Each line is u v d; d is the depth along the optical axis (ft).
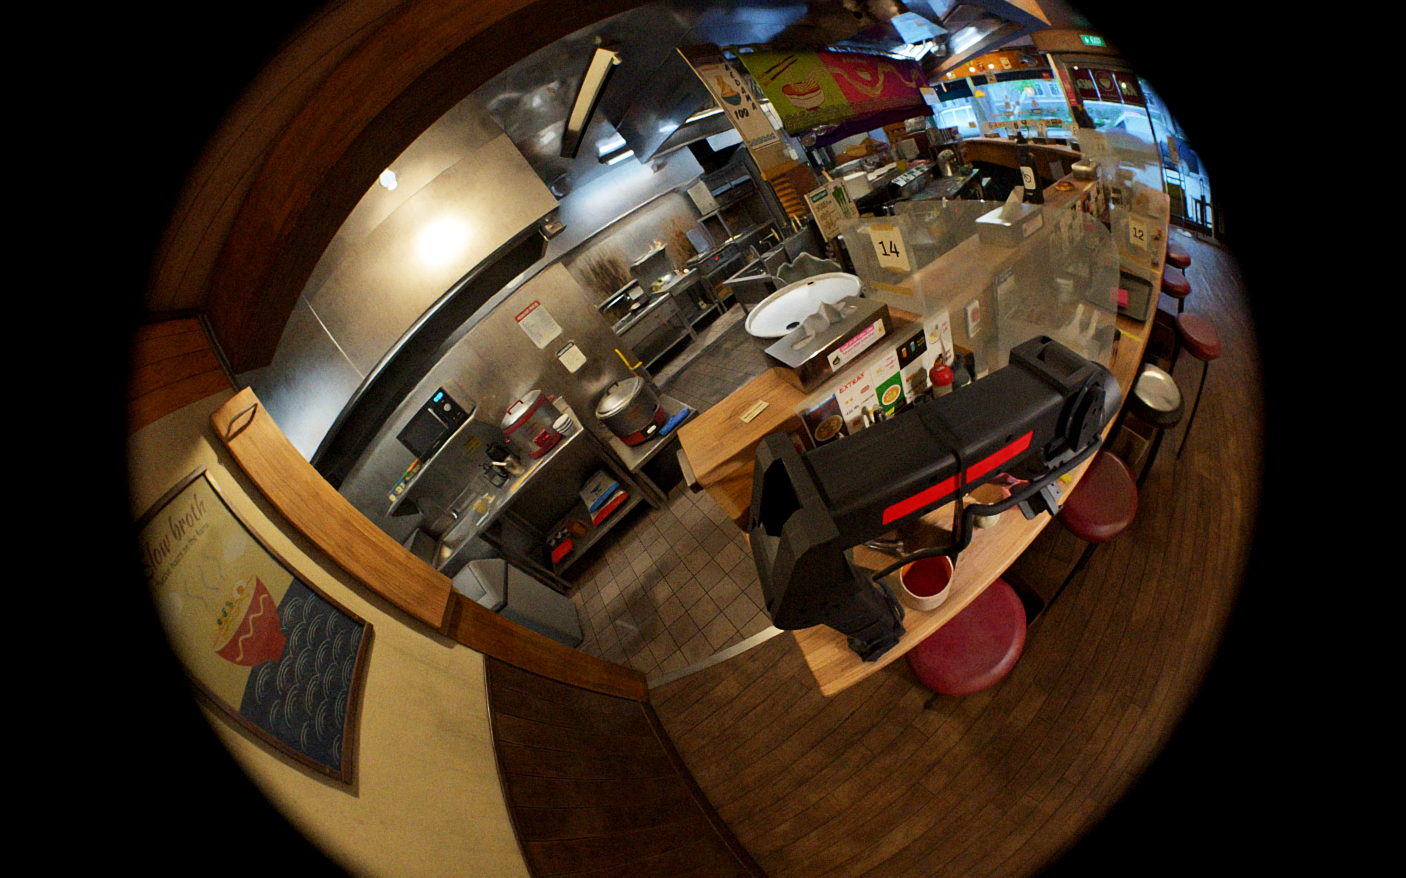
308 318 2.806
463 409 5.621
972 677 1.325
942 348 2.004
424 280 3.818
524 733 2.025
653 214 13.876
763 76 3.357
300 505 1.474
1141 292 1.034
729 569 5.457
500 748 1.656
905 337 1.876
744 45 3.016
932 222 5.792
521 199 4.147
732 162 13.619
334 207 1.277
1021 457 0.494
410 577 2.288
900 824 1.302
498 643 2.830
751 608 4.690
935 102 5.322
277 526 1.195
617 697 3.724
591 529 7.313
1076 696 1.113
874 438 0.568
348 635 1.301
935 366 1.866
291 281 1.364
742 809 2.287
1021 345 0.537
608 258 13.642
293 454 1.569
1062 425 0.460
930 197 5.515
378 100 0.790
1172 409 0.913
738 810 2.290
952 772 1.514
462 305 7.524
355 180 1.260
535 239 7.389
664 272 15.096
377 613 1.764
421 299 3.887
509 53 1.212
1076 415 0.430
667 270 15.132
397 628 1.856
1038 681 1.637
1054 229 1.702
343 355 3.377
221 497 0.652
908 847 0.968
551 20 1.052
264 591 0.757
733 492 2.158
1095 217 1.725
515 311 6.514
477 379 6.517
